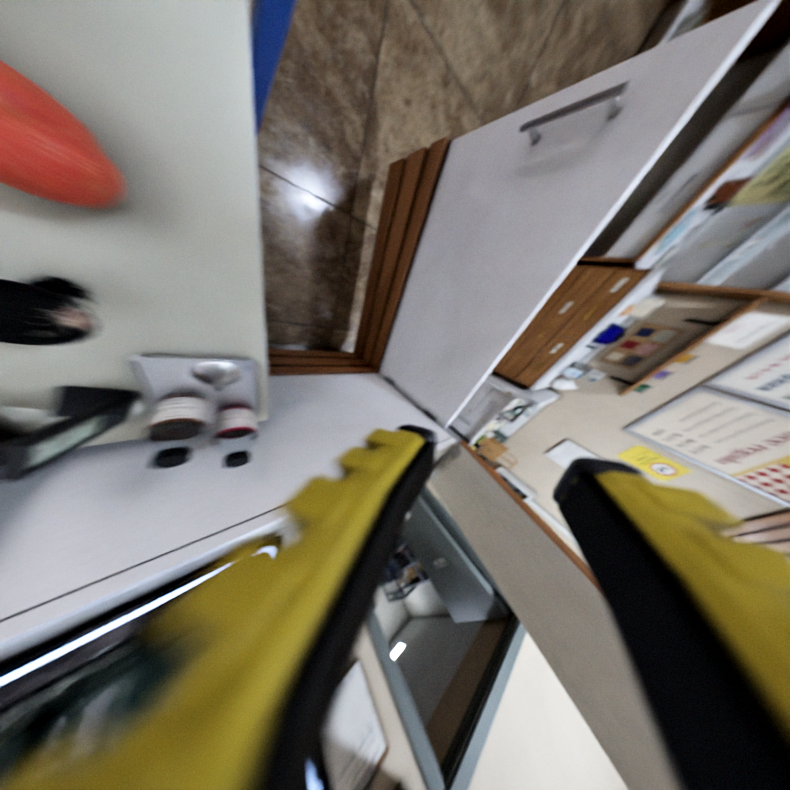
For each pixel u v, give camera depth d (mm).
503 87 773
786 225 926
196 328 271
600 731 342
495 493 523
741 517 1108
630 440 1401
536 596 433
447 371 637
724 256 1050
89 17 130
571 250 360
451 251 552
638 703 306
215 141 184
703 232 1088
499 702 1010
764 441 1031
